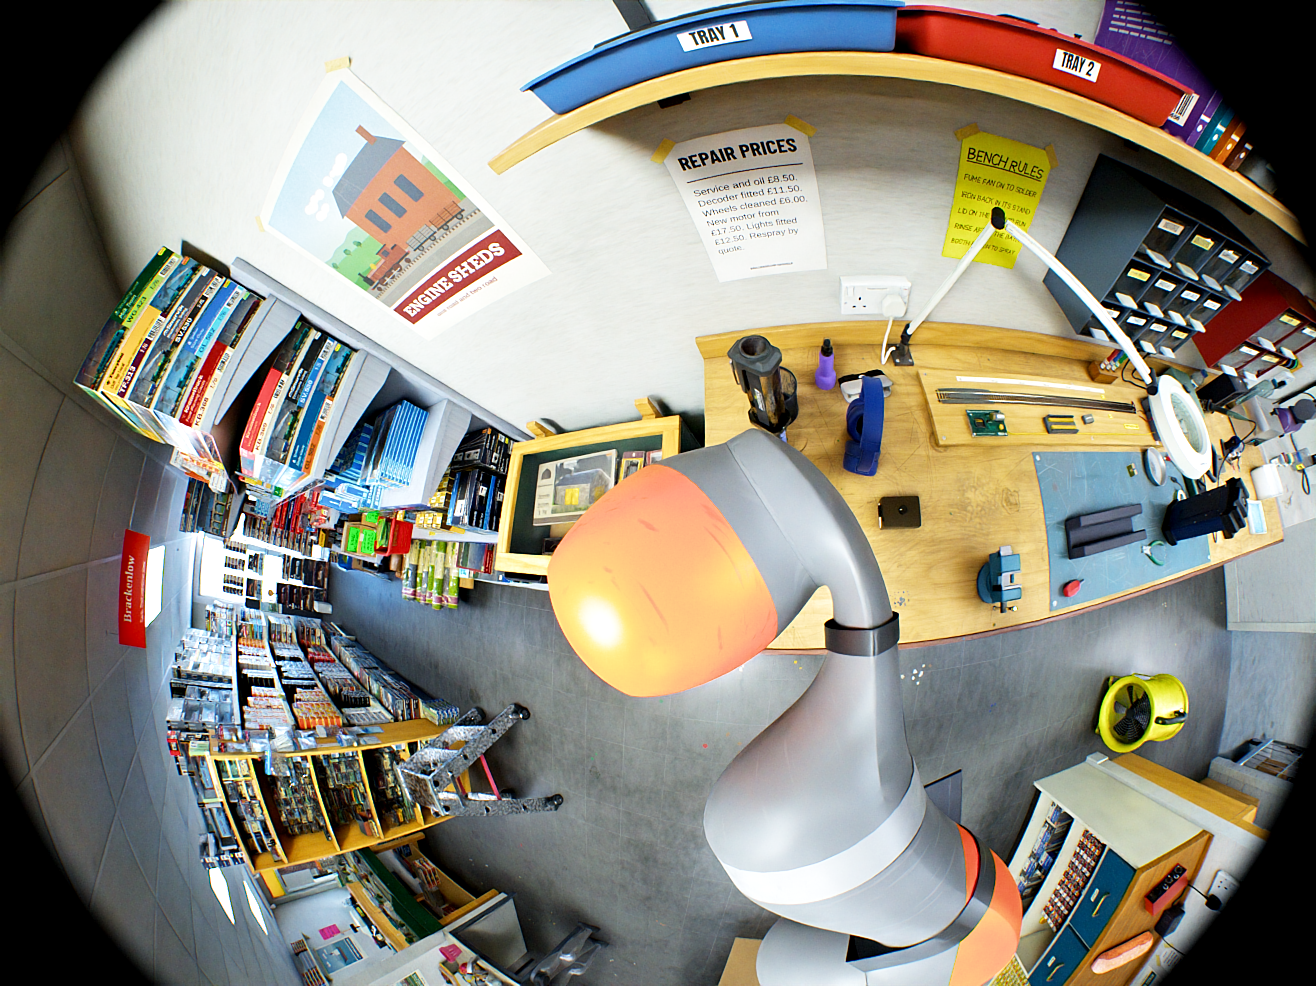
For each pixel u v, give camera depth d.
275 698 0.973
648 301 0.623
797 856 0.083
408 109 0.142
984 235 0.197
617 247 0.487
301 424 0.506
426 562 1.967
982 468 0.467
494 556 1.540
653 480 0.168
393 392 0.874
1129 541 0.189
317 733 0.936
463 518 1.066
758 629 0.146
